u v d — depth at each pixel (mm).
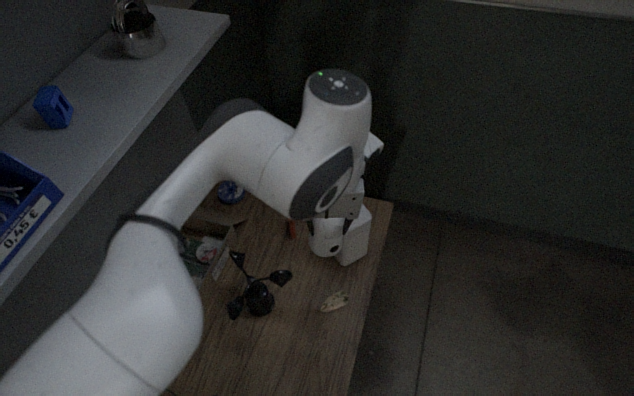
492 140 1652
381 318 1891
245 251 1157
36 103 607
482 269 2026
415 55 1447
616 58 1247
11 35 645
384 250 2111
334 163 424
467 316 1883
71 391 277
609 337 1803
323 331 1009
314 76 427
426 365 1757
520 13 1226
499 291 1952
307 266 1121
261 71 1658
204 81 1255
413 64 1479
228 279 1105
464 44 1359
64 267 863
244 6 1392
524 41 1290
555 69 1333
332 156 424
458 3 1258
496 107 1520
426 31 1363
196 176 421
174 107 1114
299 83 1720
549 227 1980
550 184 1750
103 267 345
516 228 2055
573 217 1872
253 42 1525
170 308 321
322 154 415
